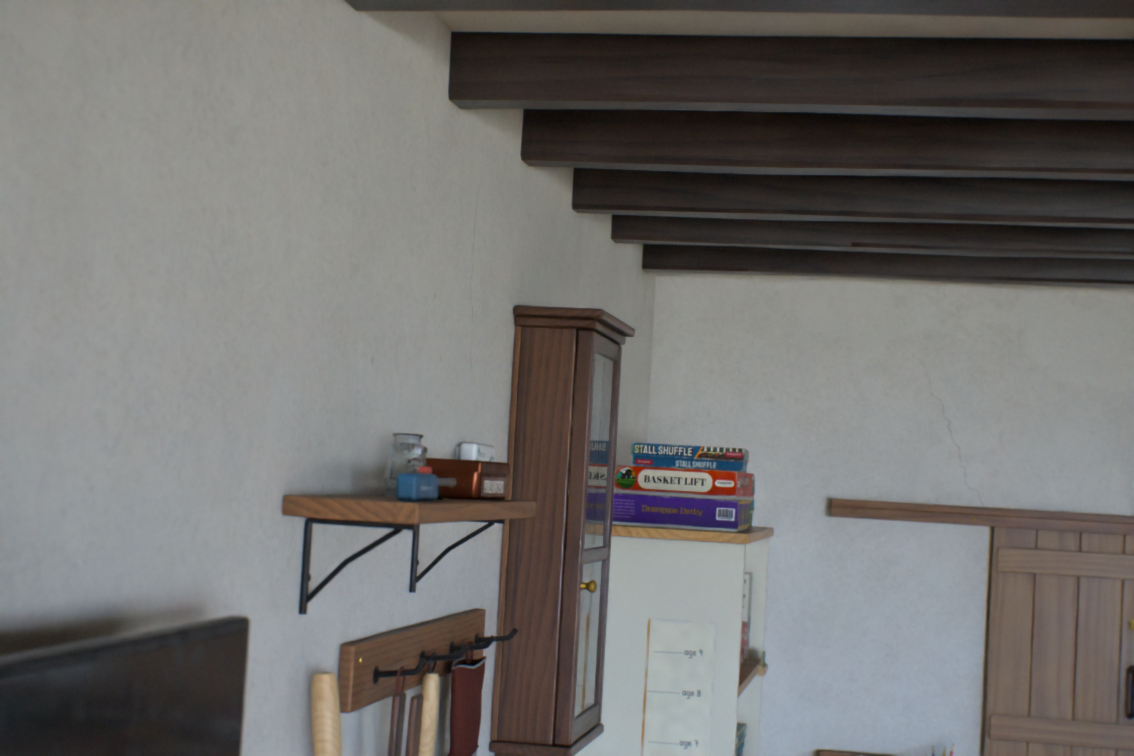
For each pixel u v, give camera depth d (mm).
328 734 1872
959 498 4317
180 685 1305
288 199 1815
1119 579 4205
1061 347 4295
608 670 3297
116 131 1417
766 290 4439
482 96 2408
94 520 1411
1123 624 4197
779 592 4383
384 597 2226
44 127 1299
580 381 2863
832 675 4346
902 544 4335
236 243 1681
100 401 1411
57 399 1339
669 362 4473
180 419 1570
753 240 3727
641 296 4261
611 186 3317
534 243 3017
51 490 1337
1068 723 4196
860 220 3280
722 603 3266
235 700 1416
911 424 4350
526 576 2859
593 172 3325
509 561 2865
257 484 1766
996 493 4301
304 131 1853
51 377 1328
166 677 1279
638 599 3296
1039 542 4245
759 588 3876
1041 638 4230
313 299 1906
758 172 2854
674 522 3321
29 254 1286
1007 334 4321
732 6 1895
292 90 1812
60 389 1343
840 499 4322
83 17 1352
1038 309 4311
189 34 1550
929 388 4347
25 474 1296
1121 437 4255
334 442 2000
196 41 1565
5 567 1273
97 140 1385
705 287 4469
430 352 2387
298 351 1867
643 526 3333
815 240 3700
